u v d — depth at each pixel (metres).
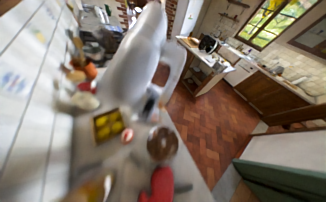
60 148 0.332
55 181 0.281
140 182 0.373
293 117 1.770
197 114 1.787
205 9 3.134
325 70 1.652
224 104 2.230
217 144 1.498
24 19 0.371
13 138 0.224
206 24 3.363
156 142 0.406
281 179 0.878
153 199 0.337
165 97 0.335
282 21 25.621
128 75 0.121
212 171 1.223
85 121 0.457
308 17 1.643
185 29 2.775
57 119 0.362
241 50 2.630
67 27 0.741
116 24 1.380
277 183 0.919
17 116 0.246
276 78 1.924
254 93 2.326
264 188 1.018
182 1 2.361
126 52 0.116
